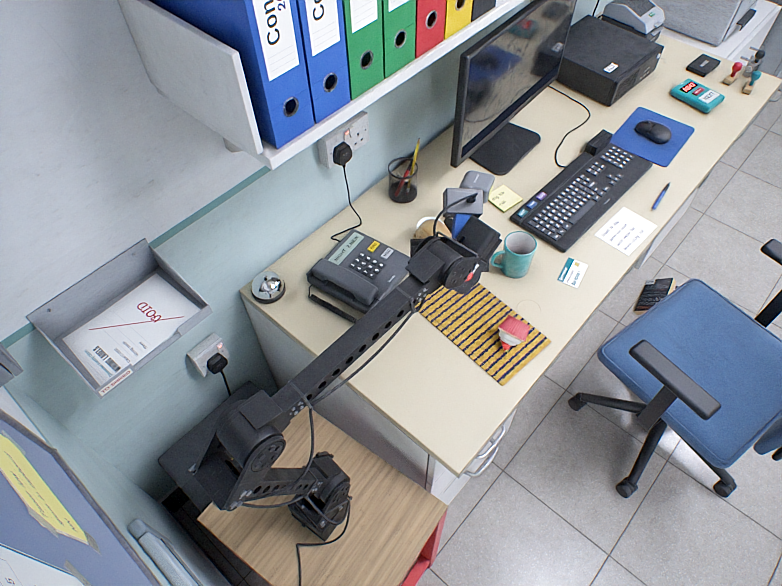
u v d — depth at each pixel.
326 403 1.521
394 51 0.925
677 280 2.342
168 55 0.830
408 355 1.296
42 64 0.808
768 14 2.293
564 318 1.352
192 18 0.771
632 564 1.708
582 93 1.869
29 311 1.011
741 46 2.151
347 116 0.912
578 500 1.821
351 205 1.529
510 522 1.783
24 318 1.011
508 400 1.228
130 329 1.089
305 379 0.805
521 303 1.379
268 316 1.374
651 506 1.808
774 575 1.687
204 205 1.193
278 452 0.784
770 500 1.816
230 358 1.581
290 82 0.788
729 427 1.480
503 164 1.660
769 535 1.753
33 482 0.534
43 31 0.786
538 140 1.723
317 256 1.473
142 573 0.641
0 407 0.790
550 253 1.473
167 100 0.991
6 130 0.819
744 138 2.874
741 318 1.683
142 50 0.883
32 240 0.942
